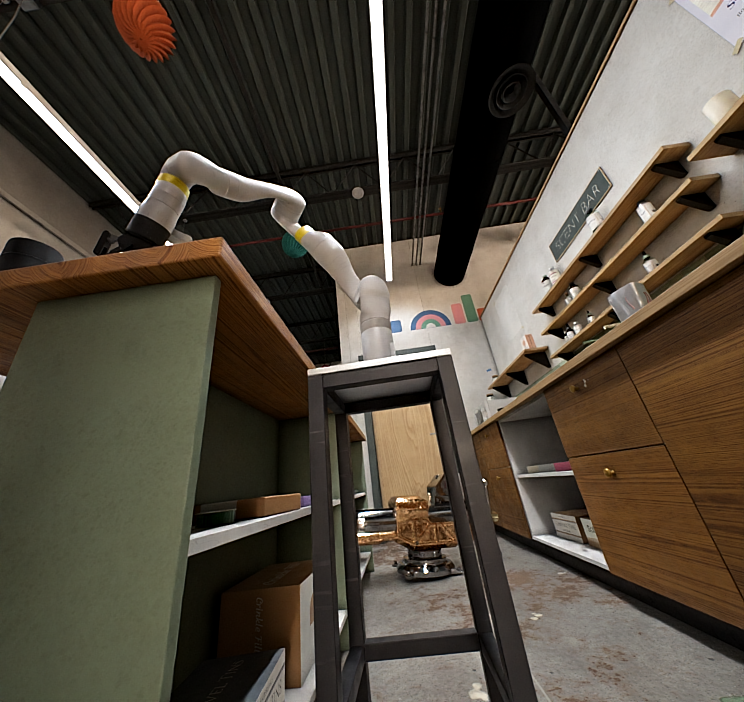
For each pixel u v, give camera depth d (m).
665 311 0.809
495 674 0.535
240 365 0.815
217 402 0.943
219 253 0.450
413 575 1.693
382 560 2.295
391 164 3.464
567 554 1.637
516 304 2.879
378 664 0.965
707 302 0.707
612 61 1.505
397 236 4.535
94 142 2.925
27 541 0.342
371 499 3.134
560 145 3.534
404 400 0.891
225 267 0.473
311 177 3.353
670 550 0.901
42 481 0.370
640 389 0.927
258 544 1.076
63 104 2.650
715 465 0.740
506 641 0.451
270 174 3.399
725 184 1.114
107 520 0.344
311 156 3.276
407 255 4.440
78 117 2.750
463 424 0.587
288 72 2.606
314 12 2.299
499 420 2.212
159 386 0.410
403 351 3.789
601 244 1.704
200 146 3.090
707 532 0.783
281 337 0.700
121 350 0.440
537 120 3.246
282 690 0.613
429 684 0.840
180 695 0.532
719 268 0.647
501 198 4.079
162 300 0.472
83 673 0.289
